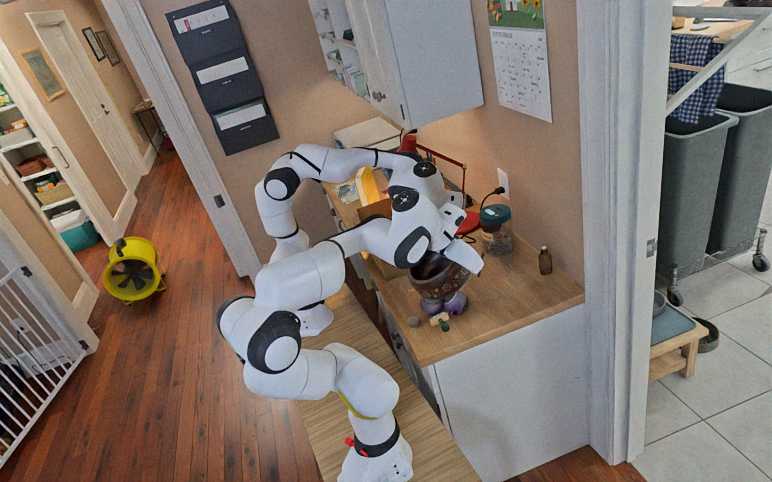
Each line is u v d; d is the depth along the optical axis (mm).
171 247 4458
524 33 1308
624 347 1470
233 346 933
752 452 1690
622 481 1722
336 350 1156
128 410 2722
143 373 2972
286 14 2679
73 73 5665
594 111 1129
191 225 4781
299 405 1603
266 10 2644
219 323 977
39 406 2964
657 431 1841
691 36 1508
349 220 2299
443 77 1623
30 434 2766
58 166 4373
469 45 1596
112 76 6881
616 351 1469
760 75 2971
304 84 2874
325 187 2718
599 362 1556
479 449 1700
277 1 2638
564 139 1317
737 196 2148
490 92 1636
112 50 7352
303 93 2896
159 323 3408
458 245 1213
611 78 1043
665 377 2024
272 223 1660
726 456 1702
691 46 1513
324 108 2970
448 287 1316
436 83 1626
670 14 1006
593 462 1804
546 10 1190
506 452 1751
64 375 3051
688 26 2948
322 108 2966
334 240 1076
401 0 1478
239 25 2643
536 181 1554
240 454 2260
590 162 1214
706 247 2387
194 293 3636
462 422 1607
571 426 1783
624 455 1761
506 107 1567
